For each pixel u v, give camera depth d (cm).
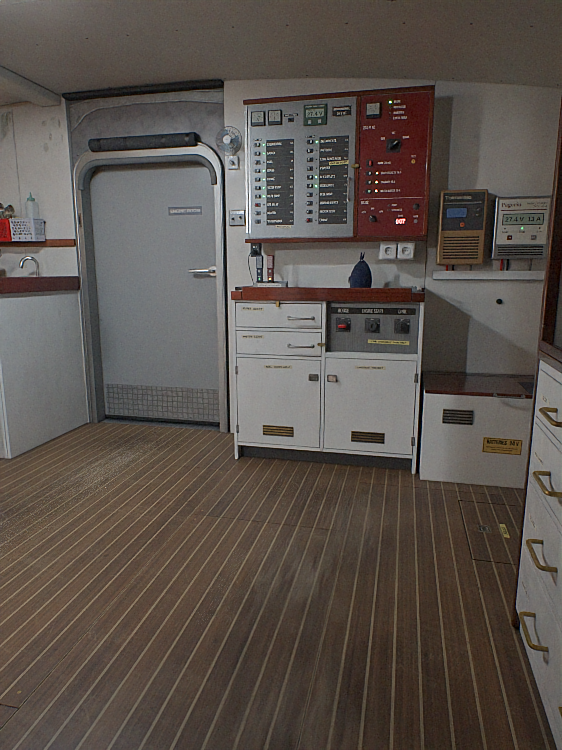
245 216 299.3
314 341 260.6
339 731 115.2
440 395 244.5
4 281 270.7
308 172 270.8
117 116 309.6
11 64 265.3
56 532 203.2
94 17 218.1
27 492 240.0
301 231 277.3
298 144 269.3
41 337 302.6
